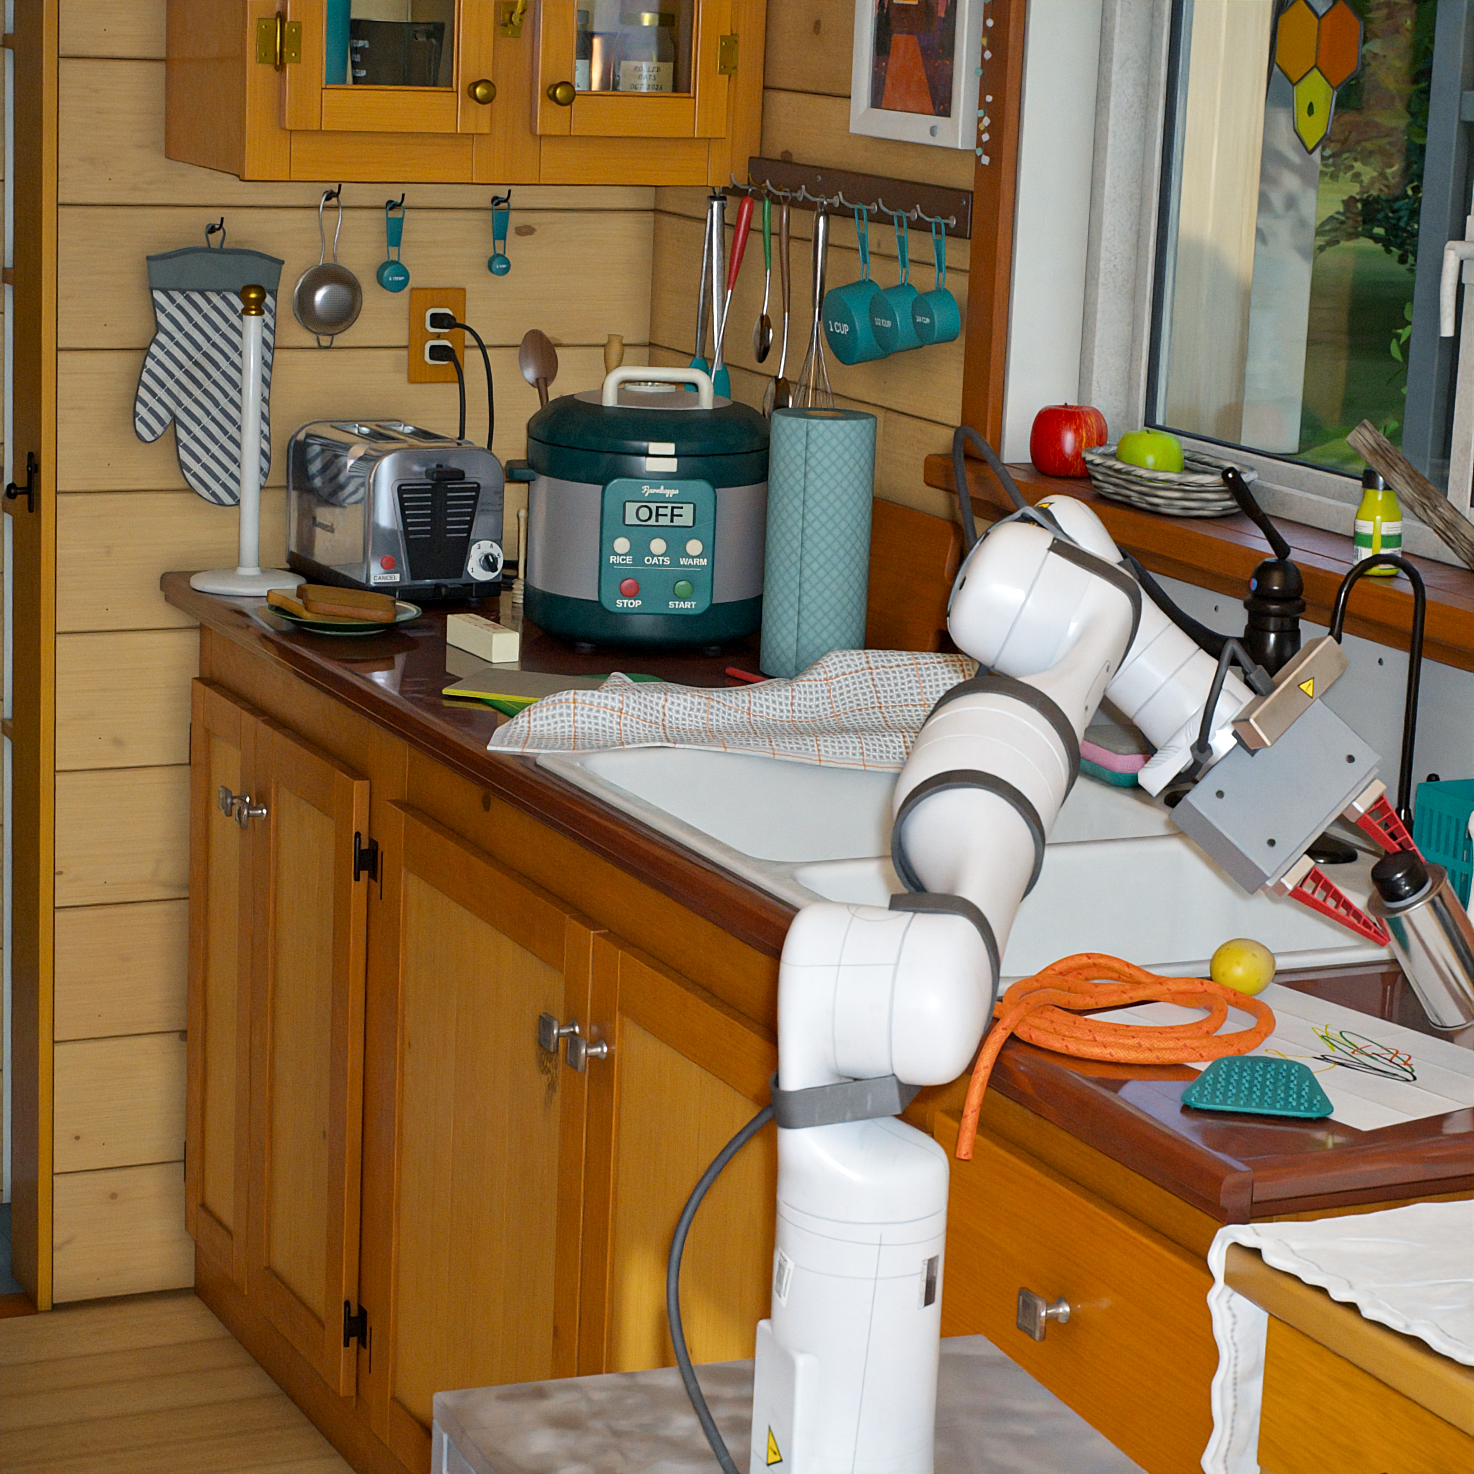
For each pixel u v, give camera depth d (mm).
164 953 4524
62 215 4282
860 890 3115
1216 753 2575
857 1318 1960
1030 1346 2683
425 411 4526
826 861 3116
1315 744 2594
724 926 3059
